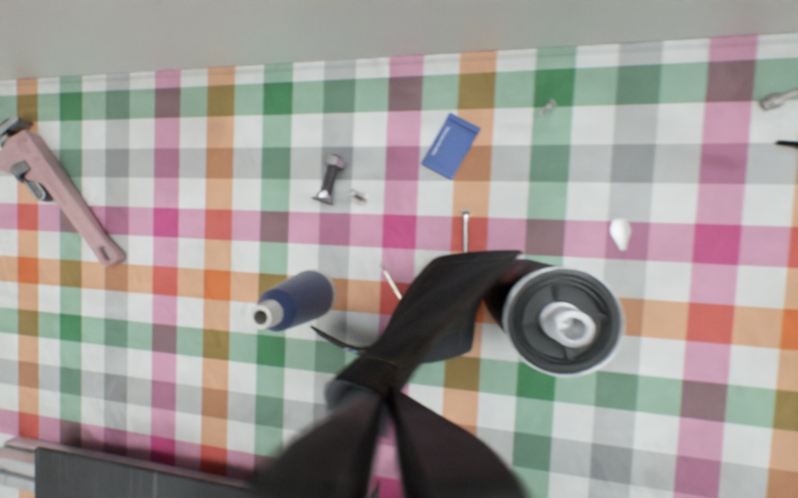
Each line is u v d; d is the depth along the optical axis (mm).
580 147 311
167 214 398
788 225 283
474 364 336
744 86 286
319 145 359
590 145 310
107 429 426
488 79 325
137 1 273
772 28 273
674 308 301
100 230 405
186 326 398
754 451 293
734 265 291
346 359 362
